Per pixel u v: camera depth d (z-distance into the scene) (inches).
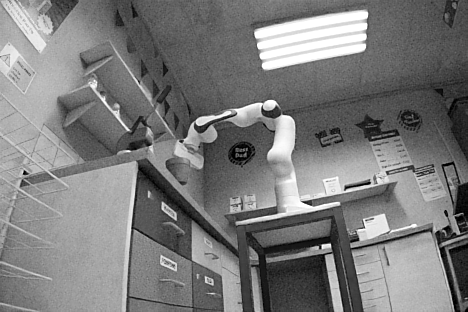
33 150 40.29
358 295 31.71
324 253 81.08
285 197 49.12
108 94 67.42
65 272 26.23
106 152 62.66
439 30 103.23
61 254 27.63
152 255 30.78
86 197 31.20
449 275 83.07
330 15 97.67
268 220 41.47
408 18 99.67
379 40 110.31
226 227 120.03
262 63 116.80
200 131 61.38
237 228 41.93
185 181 57.95
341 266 47.93
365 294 72.03
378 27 104.61
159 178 36.06
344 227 37.20
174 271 35.22
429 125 119.46
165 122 85.69
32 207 32.94
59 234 29.24
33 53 42.28
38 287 25.87
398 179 110.50
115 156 33.55
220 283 53.25
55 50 48.60
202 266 46.01
